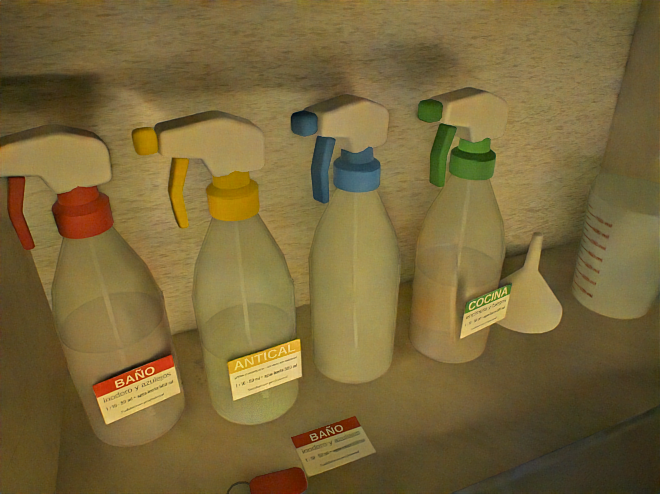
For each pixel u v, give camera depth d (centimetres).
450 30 47.3
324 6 42.0
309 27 42.4
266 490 35.5
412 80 48.3
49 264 43.7
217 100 42.5
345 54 44.7
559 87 55.3
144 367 35.6
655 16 52.3
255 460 38.3
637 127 57.2
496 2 47.6
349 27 43.6
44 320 42.3
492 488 35.7
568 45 53.1
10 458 28.5
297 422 41.5
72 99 38.3
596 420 41.3
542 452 38.6
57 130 29.1
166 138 29.8
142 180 43.3
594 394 43.9
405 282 59.8
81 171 30.5
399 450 39.0
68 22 35.8
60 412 41.4
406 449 39.1
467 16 47.2
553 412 42.2
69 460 37.9
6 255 35.4
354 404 43.3
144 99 40.3
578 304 55.7
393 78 47.5
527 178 60.0
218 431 40.7
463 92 37.4
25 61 35.9
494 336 51.1
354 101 34.6
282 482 36.1
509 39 50.1
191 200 45.8
